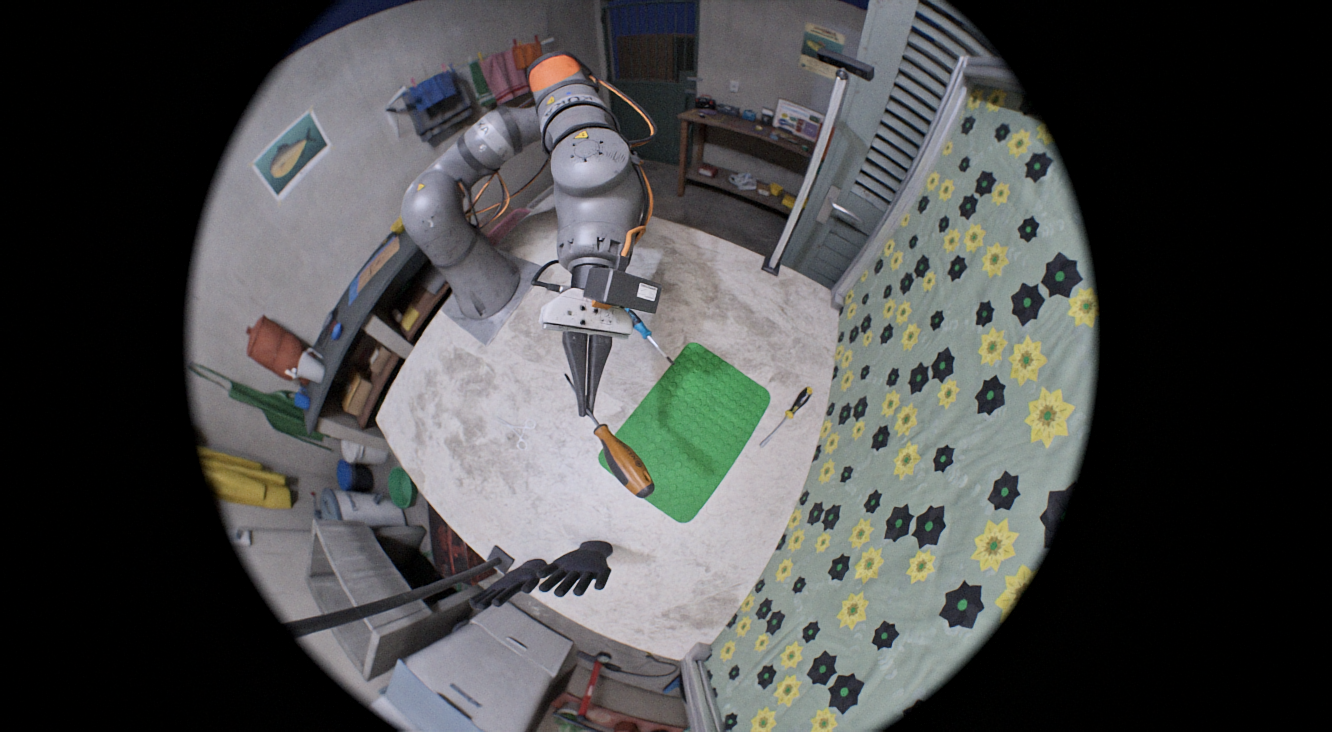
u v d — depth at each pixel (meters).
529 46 0.754
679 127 2.087
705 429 0.555
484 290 0.648
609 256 0.298
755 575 0.383
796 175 1.886
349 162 0.517
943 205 0.202
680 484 0.502
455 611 0.569
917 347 0.272
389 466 1.153
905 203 0.331
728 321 0.682
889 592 0.095
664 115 2.023
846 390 0.489
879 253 0.479
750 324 0.676
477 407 0.591
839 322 0.661
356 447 0.886
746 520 0.454
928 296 0.260
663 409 0.581
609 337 0.327
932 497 0.127
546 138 0.326
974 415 0.111
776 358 0.628
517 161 1.712
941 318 0.217
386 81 0.390
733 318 0.686
